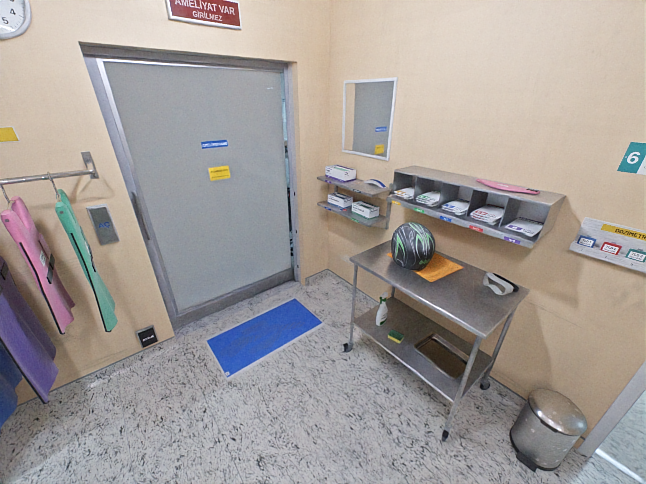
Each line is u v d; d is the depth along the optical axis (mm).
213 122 2077
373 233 2446
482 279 1654
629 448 1645
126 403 1878
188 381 2025
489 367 1857
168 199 2071
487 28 1401
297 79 2157
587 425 1564
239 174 2347
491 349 1887
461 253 1857
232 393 1944
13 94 1303
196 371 2099
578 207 1326
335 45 2177
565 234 1394
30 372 1294
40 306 1651
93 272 1332
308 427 1745
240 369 2110
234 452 1620
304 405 1870
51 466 1556
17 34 1223
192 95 1932
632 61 1078
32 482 1491
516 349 1754
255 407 1856
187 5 1548
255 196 2514
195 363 2163
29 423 1760
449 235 1887
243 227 2550
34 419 1782
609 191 1229
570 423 1405
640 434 1714
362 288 2789
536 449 1516
